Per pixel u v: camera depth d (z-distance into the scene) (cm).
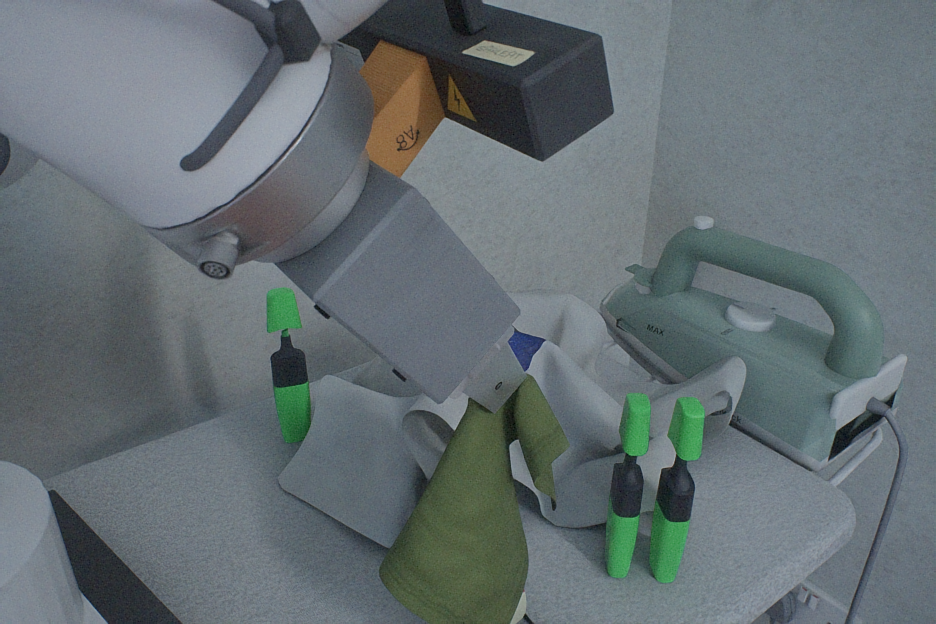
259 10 16.1
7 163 29.6
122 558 49.3
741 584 47.8
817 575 109.4
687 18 101.2
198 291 77.1
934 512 92.8
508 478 36.2
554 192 102.5
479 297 26.1
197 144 18.7
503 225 99.1
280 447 59.5
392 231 22.8
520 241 102.1
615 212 111.6
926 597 96.7
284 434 59.5
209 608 45.9
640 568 48.9
